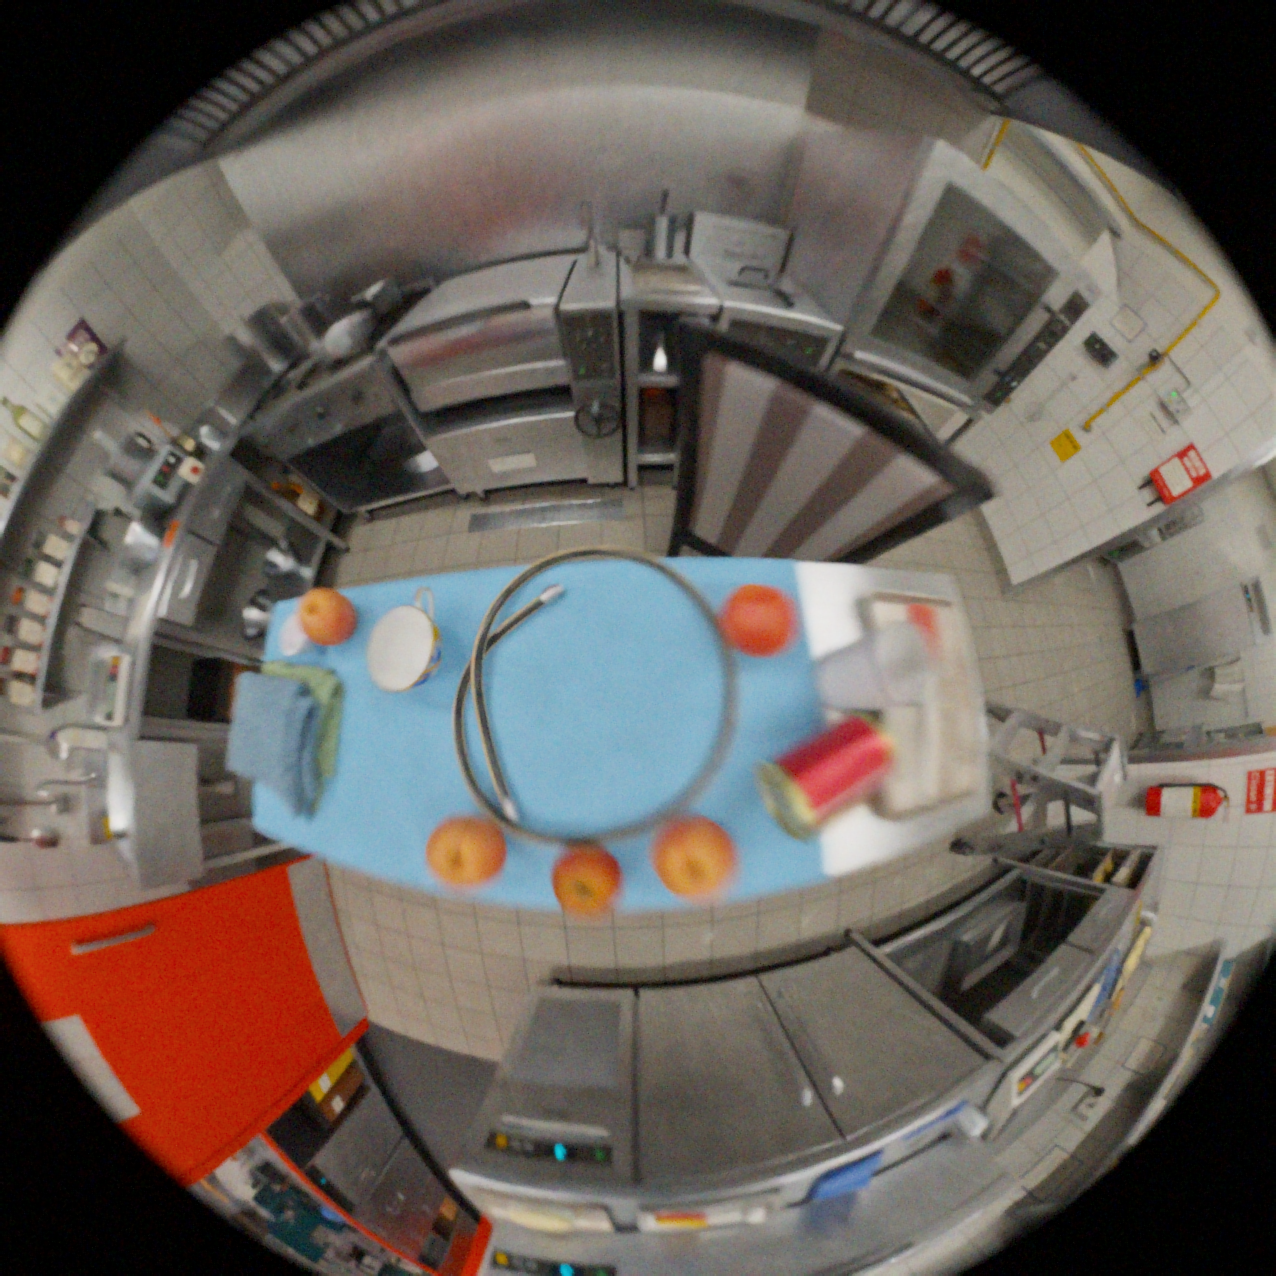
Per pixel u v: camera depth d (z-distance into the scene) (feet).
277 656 1.080
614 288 1.900
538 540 4.476
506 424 3.093
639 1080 1.364
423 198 1.251
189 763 1.453
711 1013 2.062
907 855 3.276
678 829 0.804
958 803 0.876
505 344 2.219
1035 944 1.604
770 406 1.160
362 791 0.947
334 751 0.964
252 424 1.840
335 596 0.961
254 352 1.652
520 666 1.085
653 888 0.892
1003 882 2.432
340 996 2.081
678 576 1.126
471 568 4.367
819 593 1.170
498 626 1.123
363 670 1.072
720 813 0.964
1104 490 1.727
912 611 1.122
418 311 1.976
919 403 6.104
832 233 1.359
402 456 3.847
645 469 4.835
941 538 4.702
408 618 1.014
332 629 0.949
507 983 2.837
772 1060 1.326
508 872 0.899
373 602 1.148
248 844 2.659
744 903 3.228
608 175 1.477
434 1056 2.222
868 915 3.062
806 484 1.527
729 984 2.477
